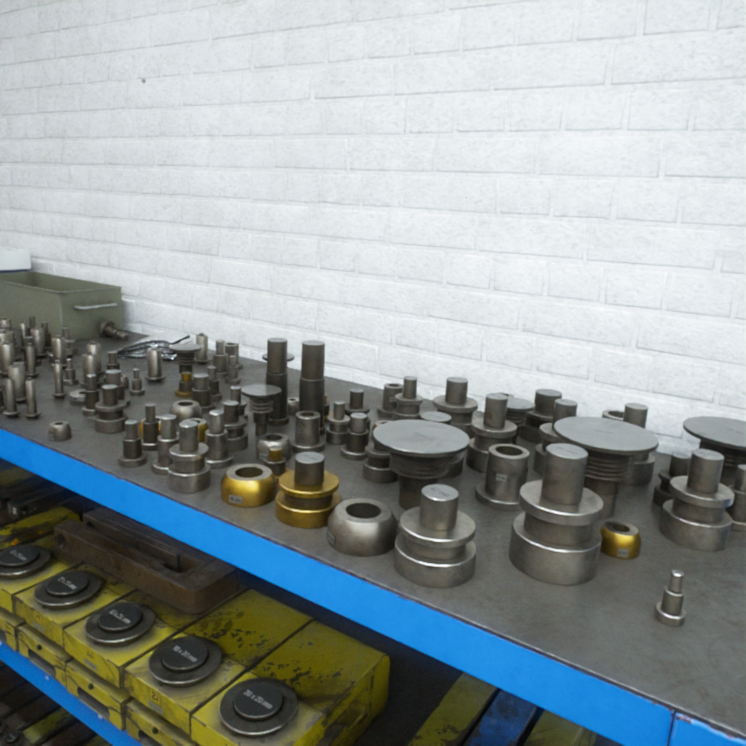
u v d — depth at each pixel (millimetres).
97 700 1150
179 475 930
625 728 608
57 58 1995
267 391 1155
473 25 1271
